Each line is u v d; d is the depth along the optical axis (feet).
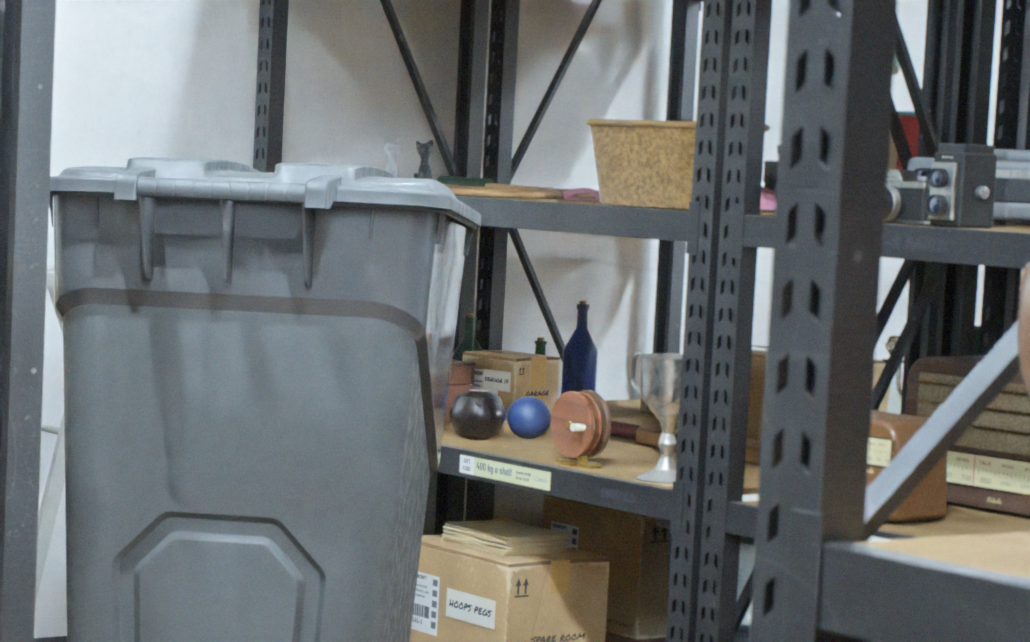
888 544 5.585
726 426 15.358
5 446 9.176
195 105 19.429
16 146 9.073
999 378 5.867
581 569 17.614
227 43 19.517
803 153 5.569
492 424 17.999
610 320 21.686
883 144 5.532
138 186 13.270
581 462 16.871
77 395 13.862
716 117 15.387
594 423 16.704
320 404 13.554
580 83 21.273
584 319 21.543
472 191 17.707
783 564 5.638
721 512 15.395
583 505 20.482
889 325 23.347
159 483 13.758
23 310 9.142
